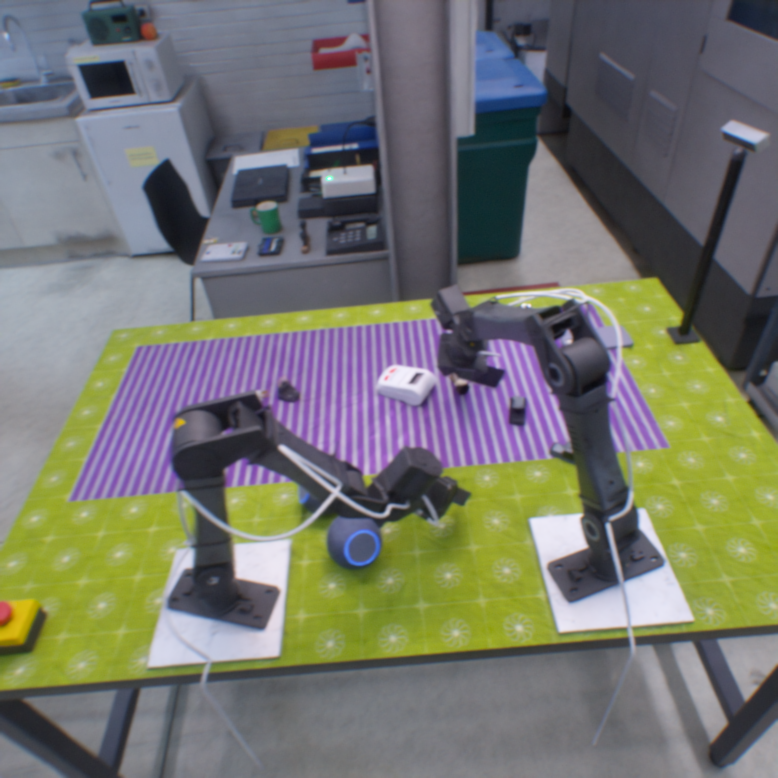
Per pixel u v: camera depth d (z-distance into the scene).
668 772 1.458
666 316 1.513
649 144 2.840
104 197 3.417
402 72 1.518
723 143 2.251
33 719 1.109
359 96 3.692
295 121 3.763
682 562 1.004
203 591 0.921
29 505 1.212
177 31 3.390
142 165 3.268
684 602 0.943
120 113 3.095
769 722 1.250
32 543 1.140
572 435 0.891
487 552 1.048
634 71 2.915
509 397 1.336
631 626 0.923
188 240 2.749
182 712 1.653
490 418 1.291
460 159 2.866
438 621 0.961
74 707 1.686
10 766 1.585
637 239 3.171
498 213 3.100
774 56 1.901
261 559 1.064
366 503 0.888
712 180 2.349
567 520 1.074
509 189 3.014
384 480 0.922
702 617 0.932
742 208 2.177
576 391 0.847
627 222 3.274
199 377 1.477
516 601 0.976
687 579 0.981
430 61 1.506
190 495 0.787
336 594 1.011
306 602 1.004
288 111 3.720
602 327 1.481
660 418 1.253
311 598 1.009
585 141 3.772
